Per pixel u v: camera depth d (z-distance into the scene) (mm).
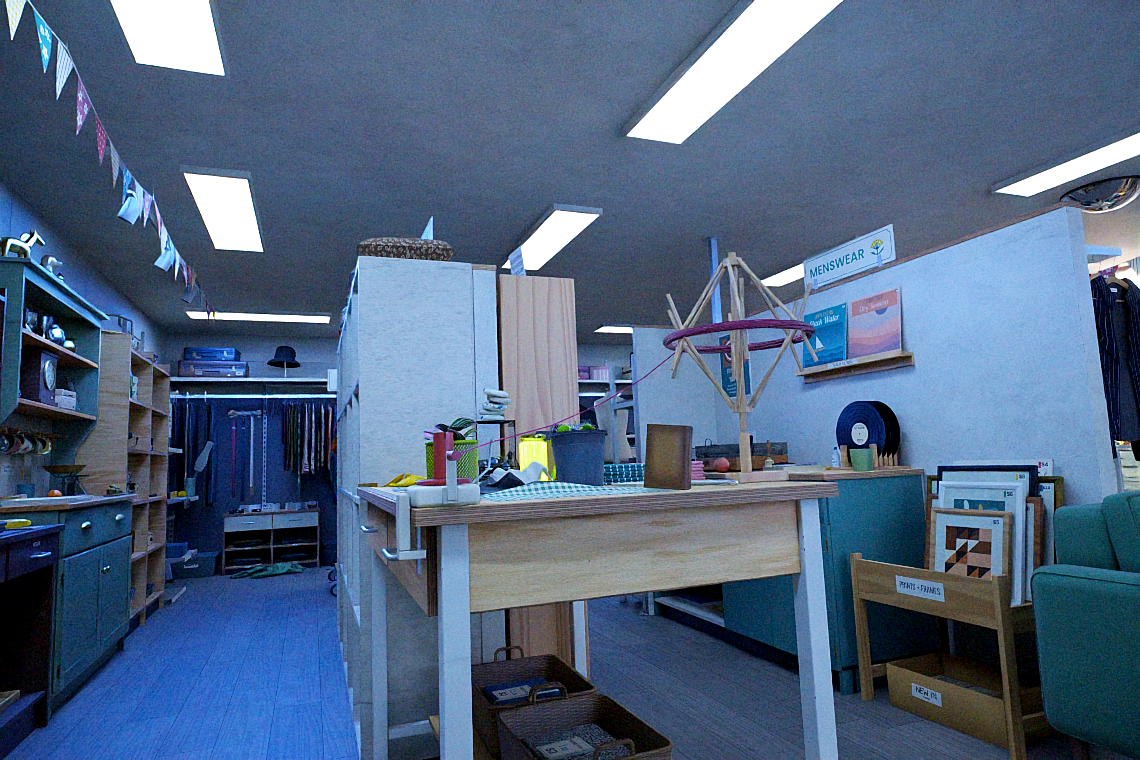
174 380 6407
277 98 2637
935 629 2854
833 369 3387
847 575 2723
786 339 1421
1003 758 2065
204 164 3173
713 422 4453
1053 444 2431
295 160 3171
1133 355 2582
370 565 2123
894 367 3082
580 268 5161
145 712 2771
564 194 3709
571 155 3236
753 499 1137
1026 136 3223
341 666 3312
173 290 5313
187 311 5858
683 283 5736
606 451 6532
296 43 2301
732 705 2594
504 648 2107
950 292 2826
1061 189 3924
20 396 3138
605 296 6086
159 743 2443
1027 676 2359
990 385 2658
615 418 4663
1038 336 2483
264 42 2289
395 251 2324
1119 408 2545
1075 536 1969
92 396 3869
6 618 2647
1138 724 1704
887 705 2529
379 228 4121
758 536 1174
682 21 2268
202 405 6900
